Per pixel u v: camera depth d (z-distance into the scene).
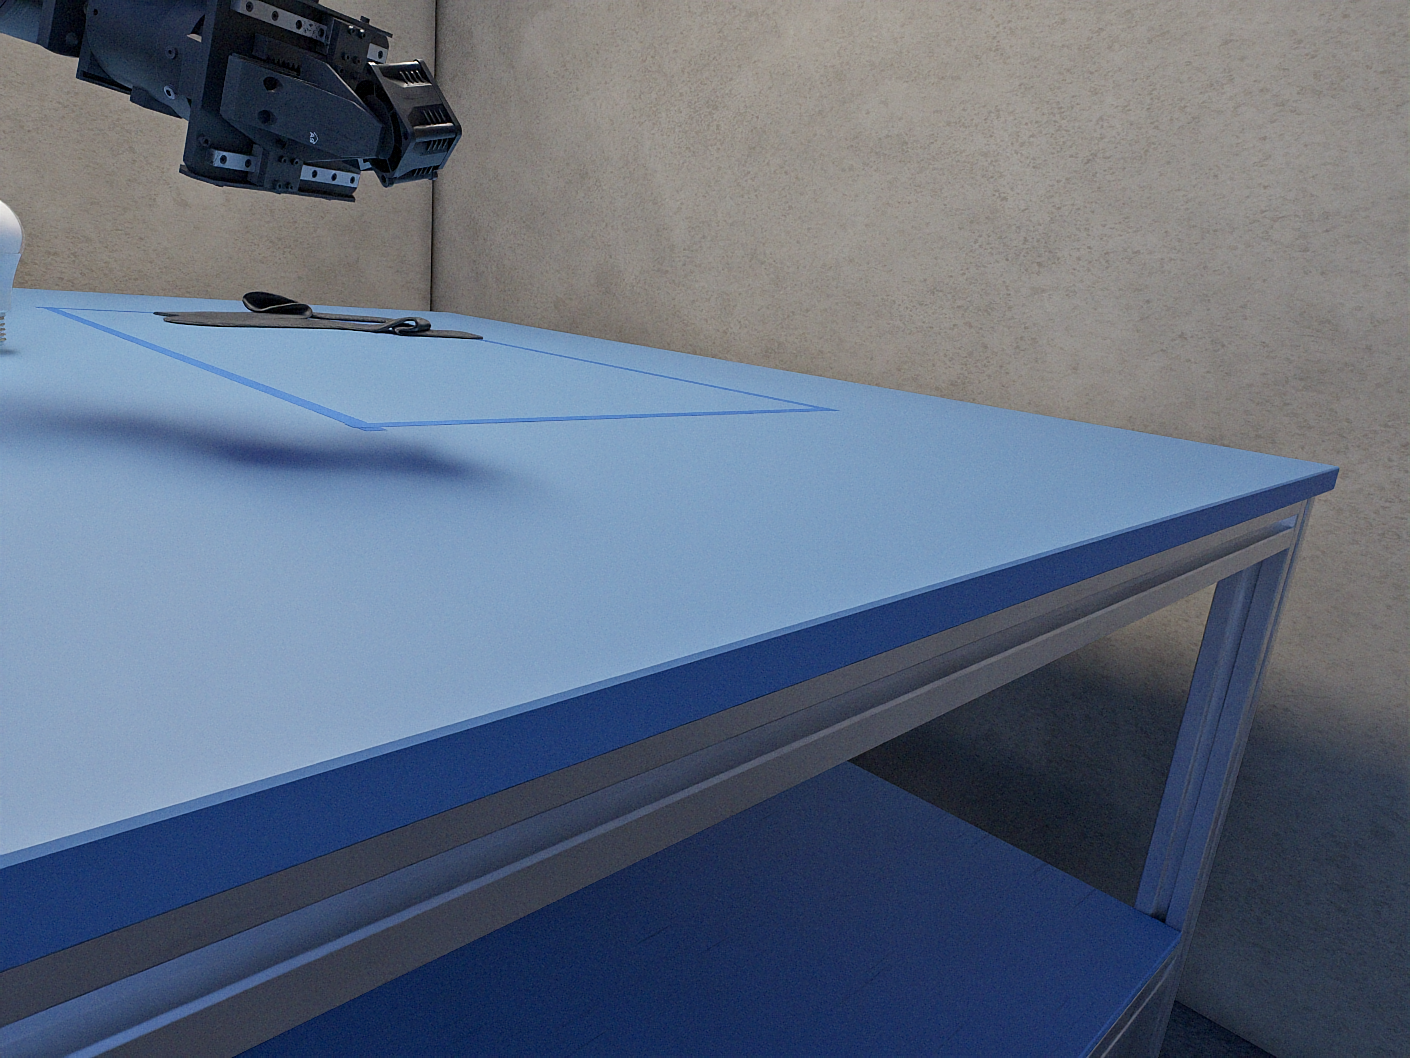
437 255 2.195
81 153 1.683
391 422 0.563
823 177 1.382
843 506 0.460
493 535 0.351
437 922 0.228
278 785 0.177
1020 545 0.417
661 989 0.764
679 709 0.257
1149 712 1.133
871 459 0.606
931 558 0.380
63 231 1.694
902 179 1.288
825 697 0.328
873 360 1.357
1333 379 0.958
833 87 1.350
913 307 1.299
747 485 0.486
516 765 0.219
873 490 0.506
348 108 0.411
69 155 1.672
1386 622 0.950
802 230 1.421
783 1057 0.708
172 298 1.442
